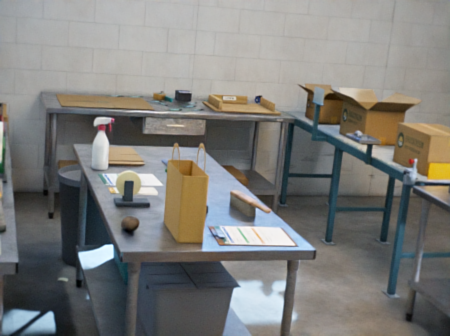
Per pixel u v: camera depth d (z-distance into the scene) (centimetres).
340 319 450.0
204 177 290.3
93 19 628.1
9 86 623.5
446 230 648.0
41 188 651.0
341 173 723.2
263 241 303.5
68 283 466.3
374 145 556.0
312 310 459.2
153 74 652.5
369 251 576.0
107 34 634.1
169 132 589.7
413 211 697.7
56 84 633.1
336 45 690.2
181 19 647.3
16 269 253.8
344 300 478.7
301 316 449.3
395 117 554.5
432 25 710.6
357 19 689.4
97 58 636.7
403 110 552.3
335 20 684.1
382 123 552.9
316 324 440.2
